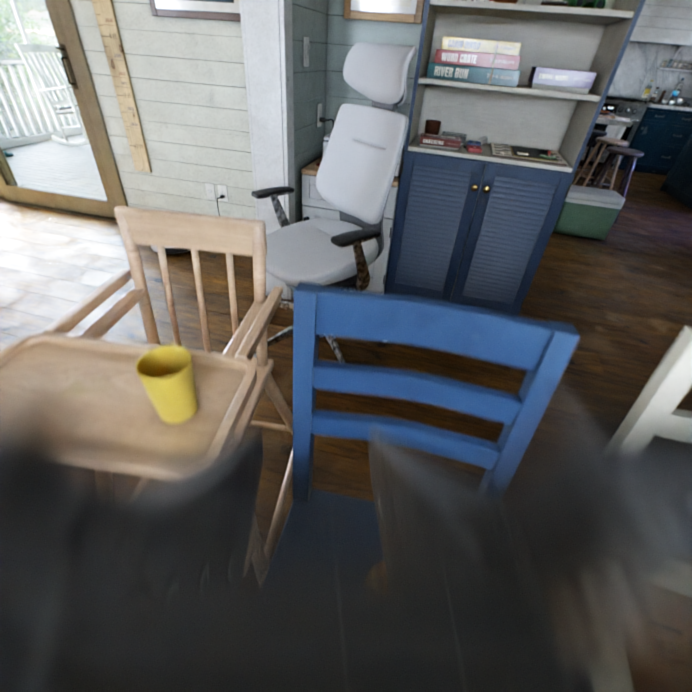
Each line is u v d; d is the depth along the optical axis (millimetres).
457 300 2256
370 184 1621
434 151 1835
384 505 119
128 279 898
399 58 1350
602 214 3360
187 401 555
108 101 2520
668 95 5828
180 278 2434
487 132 2048
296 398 671
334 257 1593
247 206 2724
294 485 804
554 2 1468
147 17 2168
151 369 557
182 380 526
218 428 570
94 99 2516
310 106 1997
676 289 2795
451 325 567
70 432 545
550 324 536
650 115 5575
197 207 2832
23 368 639
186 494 70
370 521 801
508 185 1825
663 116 5521
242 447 113
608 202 3292
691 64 5519
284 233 1754
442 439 678
